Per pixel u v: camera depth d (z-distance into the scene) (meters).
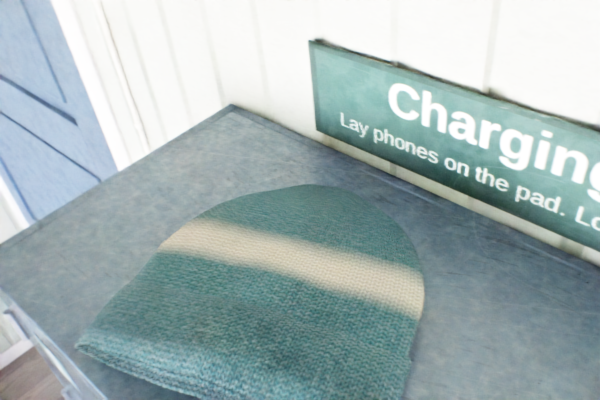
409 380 0.388
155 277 0.451
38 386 2.359
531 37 0.384
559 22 0.366
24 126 1.442
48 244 0.525
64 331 0.448
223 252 0.460
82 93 1.008
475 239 0.479
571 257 0.454
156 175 0.588
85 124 1.087
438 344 0.407
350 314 0.402
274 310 0.406
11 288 0.488
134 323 0.406
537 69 0.394
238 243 0.465
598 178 0.399
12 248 0.526
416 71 0.468
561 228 0.445
